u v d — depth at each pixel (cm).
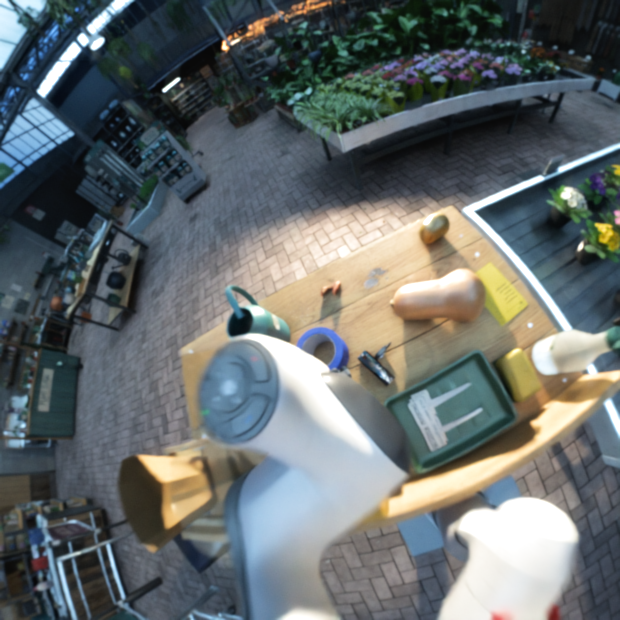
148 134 219.9
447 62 114.4
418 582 67.8
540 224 55.6
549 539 8.5
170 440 159.4
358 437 11.8
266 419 10.1
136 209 394.6
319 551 10.6
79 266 189.9
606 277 40.4
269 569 8.0
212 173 343.6
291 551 9.6
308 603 6.4
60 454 249.3
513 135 154.6
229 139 411.6
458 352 41.1
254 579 7.2
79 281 201.2
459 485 24.4
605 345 17.4
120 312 243.0
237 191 269.5
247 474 14.9
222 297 196.1
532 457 20.8
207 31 452.5
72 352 355.4
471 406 36.1
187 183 294.4
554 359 27.4
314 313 56.2
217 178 321.4
